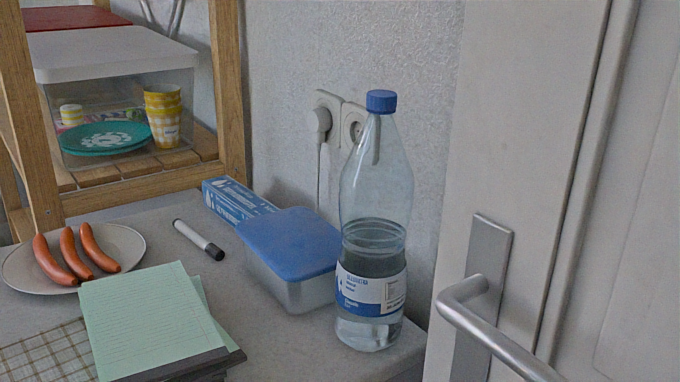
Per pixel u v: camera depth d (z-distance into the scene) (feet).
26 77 2.852
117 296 2.311
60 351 2.223
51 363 2.162
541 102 1.318
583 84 1.222
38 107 2.934
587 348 1.423
